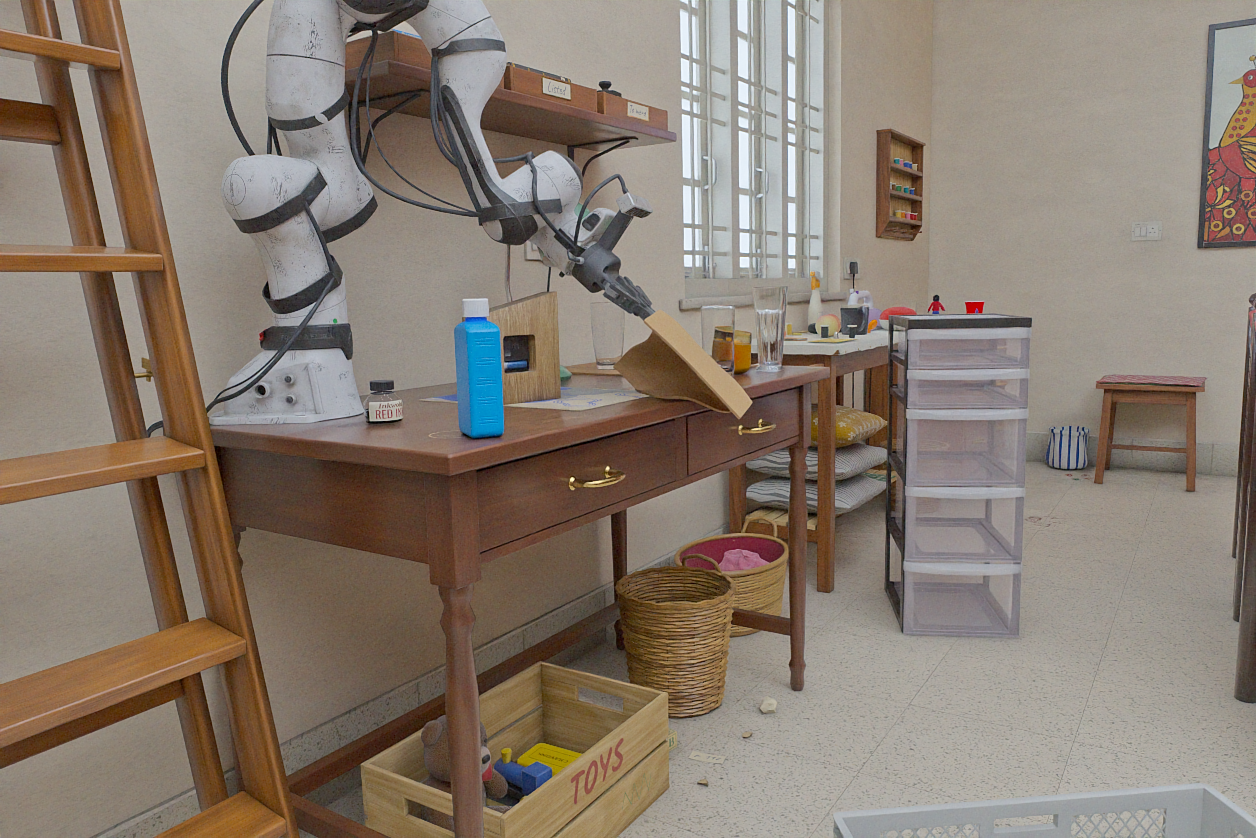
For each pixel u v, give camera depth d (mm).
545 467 1250
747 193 3332
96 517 1308
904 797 1653
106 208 1296
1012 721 1927
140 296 1161
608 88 2096
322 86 1303
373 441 1142
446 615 1126
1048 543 3224
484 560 1159
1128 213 4322
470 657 1140
